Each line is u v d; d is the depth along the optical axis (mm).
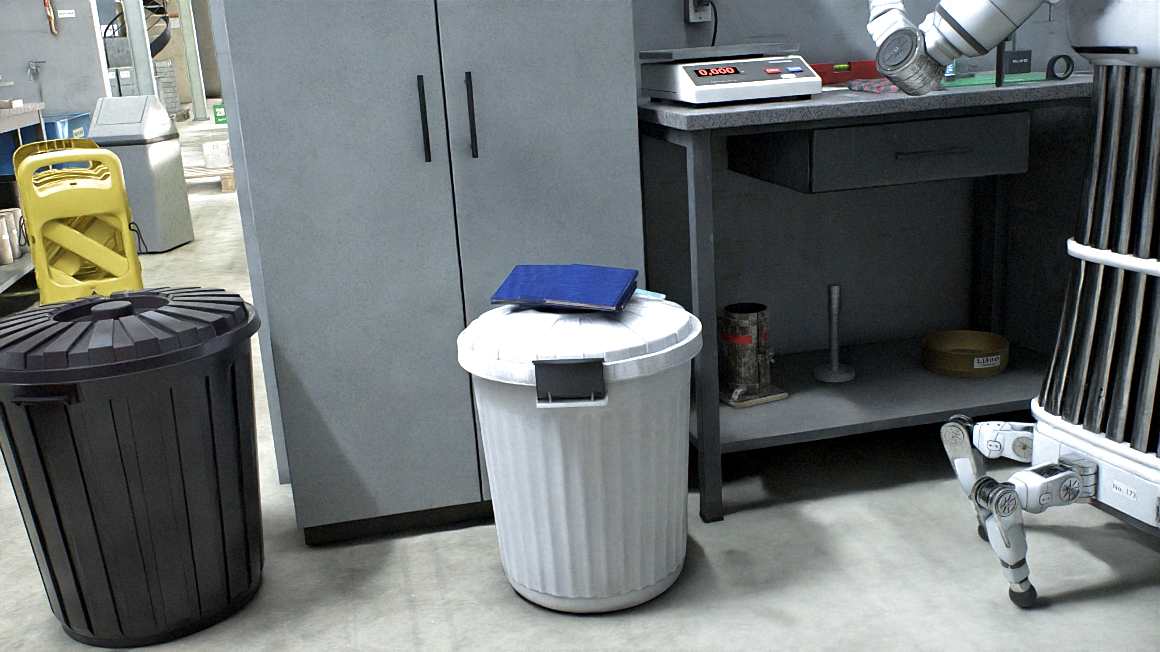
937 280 3008
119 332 1908
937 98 2222
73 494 1909
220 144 8835
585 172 2282
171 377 1902
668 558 2053
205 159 8833
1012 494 1859
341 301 2235
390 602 2131
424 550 2338
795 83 2286
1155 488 1806
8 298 5136
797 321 2945
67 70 6337
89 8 6284
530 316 1982
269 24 2076
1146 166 1761
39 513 1951
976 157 2307
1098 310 1911
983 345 2804
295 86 2114
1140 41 1699
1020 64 2691
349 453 2318
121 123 5907
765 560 2200
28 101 6332
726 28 2705
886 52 1881
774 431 2389
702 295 2246
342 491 2335
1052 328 2850
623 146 2286
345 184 2180
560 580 2003
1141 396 1841
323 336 2245
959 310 3047
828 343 2981
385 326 2268
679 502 2057
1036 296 2901
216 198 8164
